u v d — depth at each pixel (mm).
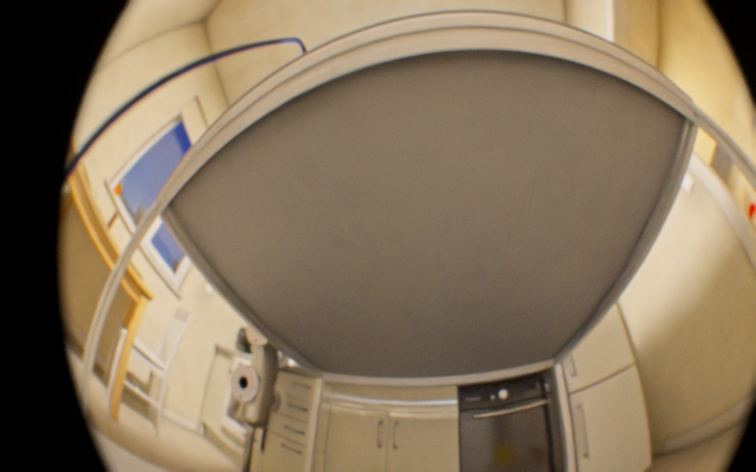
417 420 1009
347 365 938
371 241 393
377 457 896
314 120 242
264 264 450
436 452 884
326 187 316
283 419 1041
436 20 143
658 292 720
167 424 489
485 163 285
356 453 915
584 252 396
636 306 943
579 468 560
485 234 375
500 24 138
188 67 52
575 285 481
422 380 1011
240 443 883
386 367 911
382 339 690
